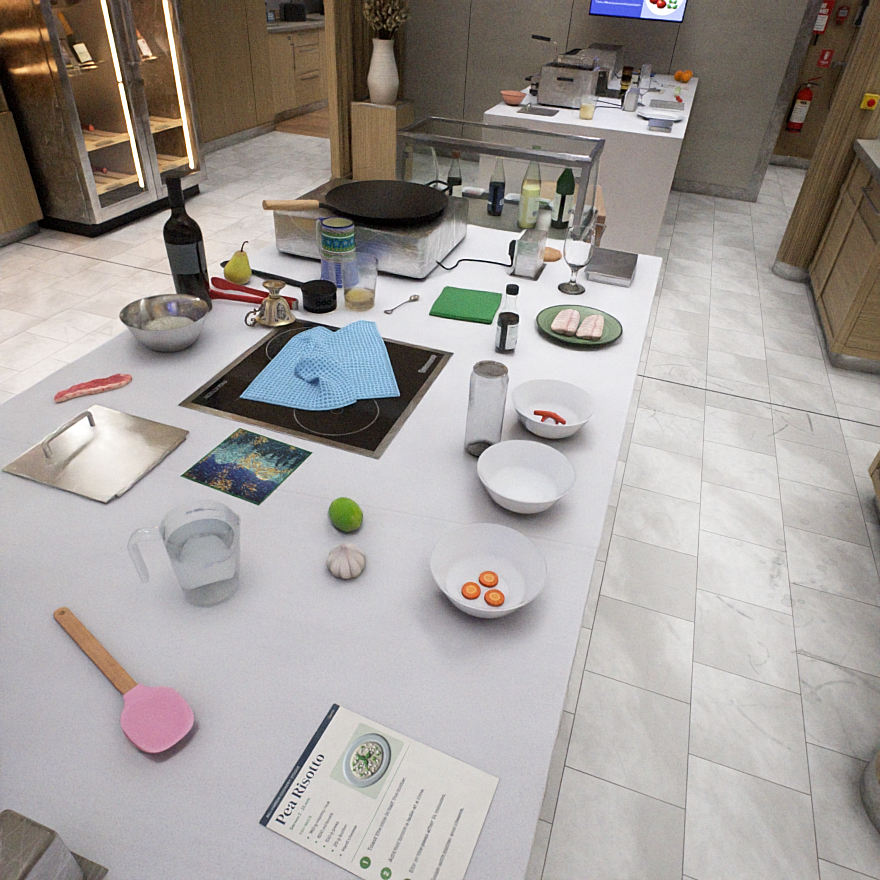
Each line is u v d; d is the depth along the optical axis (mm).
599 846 1523
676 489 2583
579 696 1832
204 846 652
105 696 774
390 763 726
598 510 1084
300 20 7519
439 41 6034
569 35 5666
